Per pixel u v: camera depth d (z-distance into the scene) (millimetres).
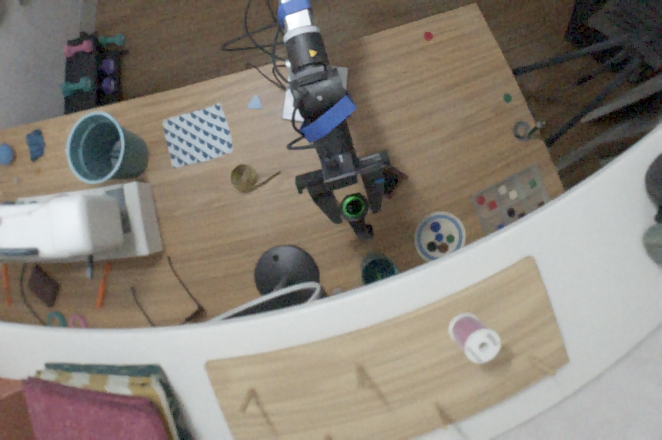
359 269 663
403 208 735
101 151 728
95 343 188
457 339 190
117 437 111
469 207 732
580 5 1708
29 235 419
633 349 181
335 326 221
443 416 166
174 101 849
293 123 459
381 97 872
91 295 572
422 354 200
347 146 486
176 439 133
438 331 210
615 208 261
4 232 410
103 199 532
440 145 810
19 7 1150
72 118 803
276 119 838
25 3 1197
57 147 756
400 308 229
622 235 246
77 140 655
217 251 670
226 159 783
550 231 257
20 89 1043
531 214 275
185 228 691
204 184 749
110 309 562
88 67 1345
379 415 170
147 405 137
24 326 184
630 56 762
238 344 208
